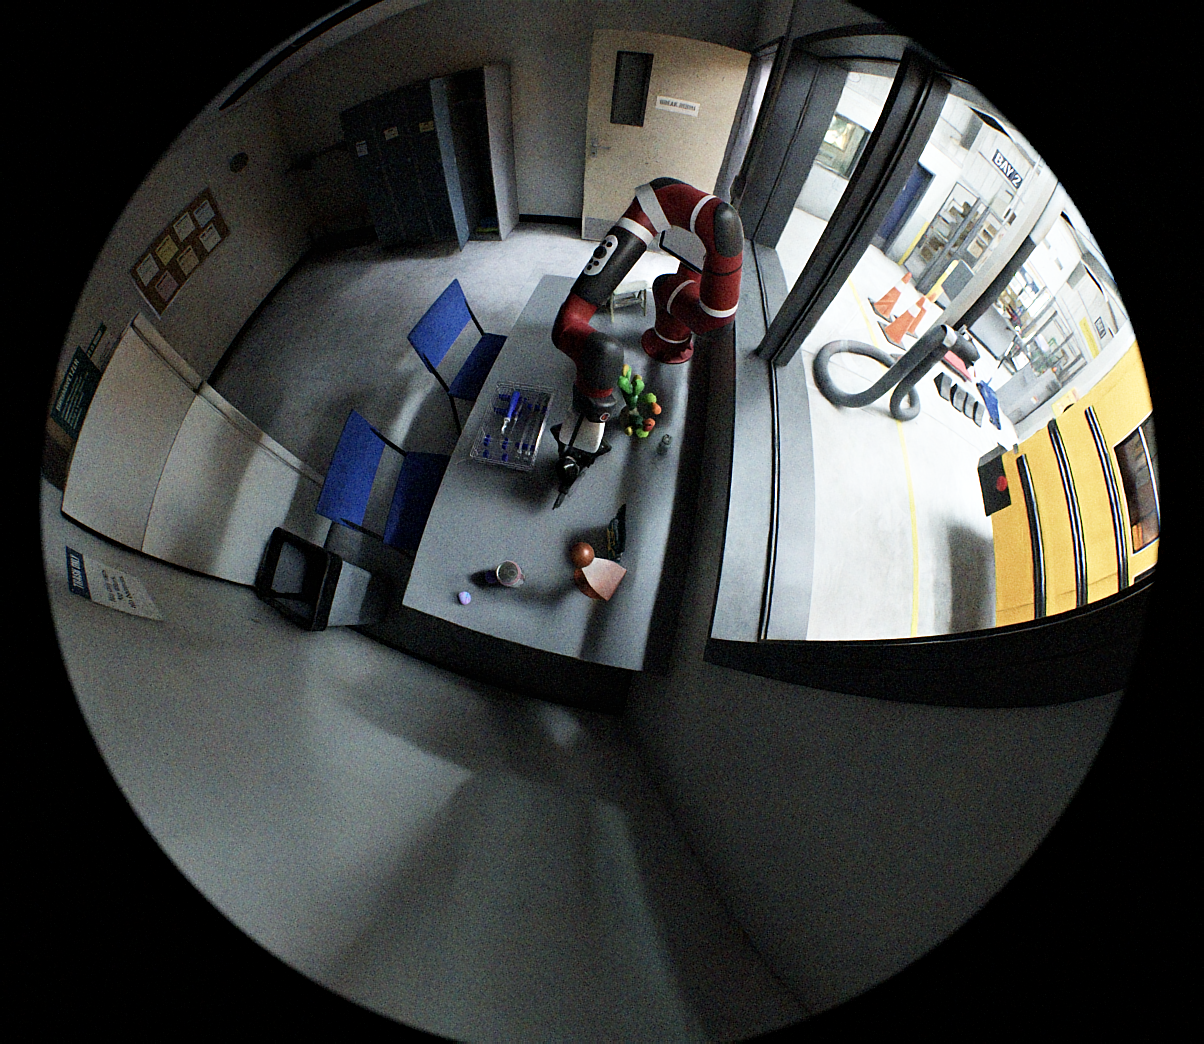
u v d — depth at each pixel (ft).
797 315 2.457
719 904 0.760
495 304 7.550
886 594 5.749
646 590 3.206
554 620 3.064
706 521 3.280
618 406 3.844
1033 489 2.977
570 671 5.089
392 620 5.103
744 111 3.833
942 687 0.496
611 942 0.529
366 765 1.400
